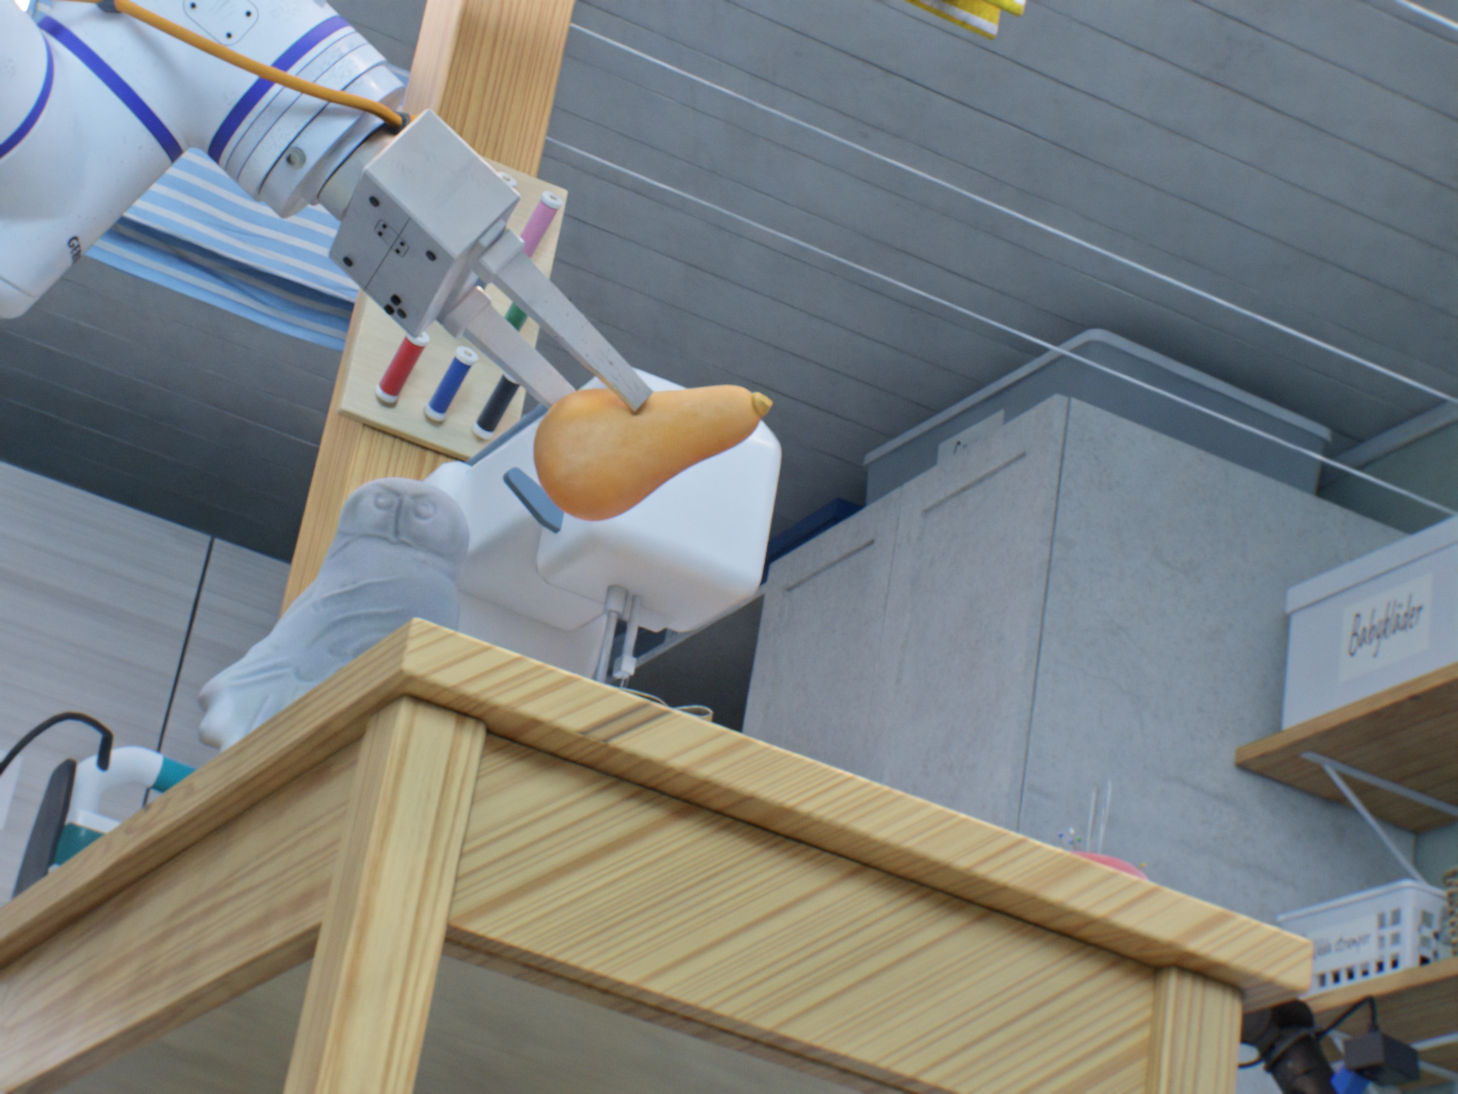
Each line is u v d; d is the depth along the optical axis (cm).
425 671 146.5
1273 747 394.3
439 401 241.2
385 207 163.8
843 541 453.3
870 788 154.5
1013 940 158.7
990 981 157.3
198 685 493.4
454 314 171.6
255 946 157.1
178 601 496.9
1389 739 385.3
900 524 438.7
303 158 165.0
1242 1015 344.3
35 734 245.8
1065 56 381.8
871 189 416.2
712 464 182.2
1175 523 411.7
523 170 255.9
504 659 148.5
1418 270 409.1
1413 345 425.5
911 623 427.0
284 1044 176.9
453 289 169.5
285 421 510.7
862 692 431.0
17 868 471.2
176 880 173.9
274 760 159.7
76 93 163.6
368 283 172.6
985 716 399.8
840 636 445.2
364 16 402.3
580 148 420.6
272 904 157.1
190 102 166.3
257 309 301.5
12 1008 196.5
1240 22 369.8
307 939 152.3
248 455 524.7
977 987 156.9
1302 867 400.9
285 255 299.0
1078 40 378.4
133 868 179.6
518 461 193.6
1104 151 398.2
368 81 166.6
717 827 153.8
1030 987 158.2
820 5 381.8
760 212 426.4
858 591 445.1
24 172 161.3
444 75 256.1
